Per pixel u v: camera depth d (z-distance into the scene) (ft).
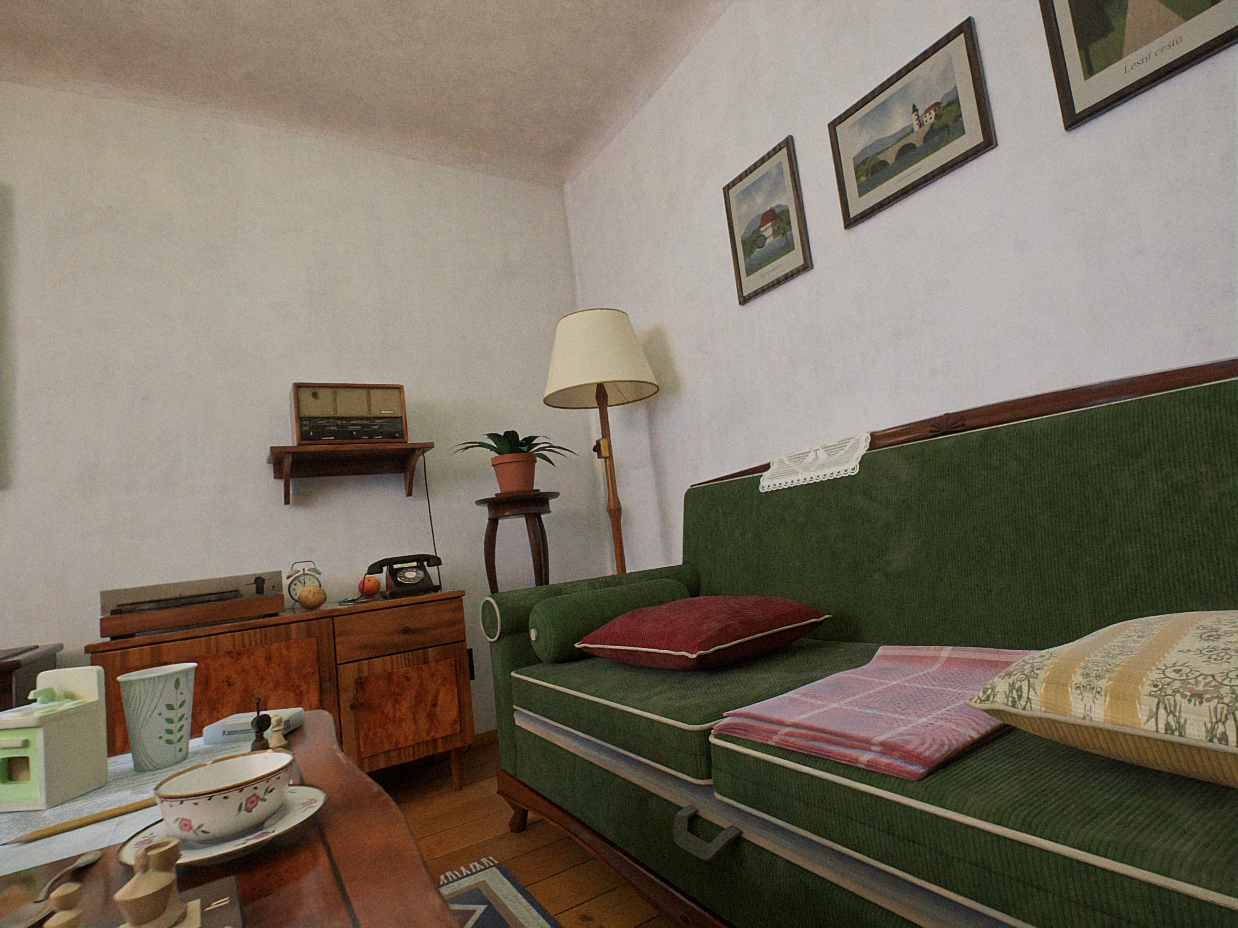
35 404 6.441
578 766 4.317
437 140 8.887
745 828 2.934
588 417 9.672
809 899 2.591
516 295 9.365
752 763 2.856
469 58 7.529
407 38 7.132
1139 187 3.912
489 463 8.781
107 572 6.533
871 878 2.362
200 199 7.462
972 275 4.792
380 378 8.206
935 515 4.365
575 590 5.873
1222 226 3.602
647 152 8.239
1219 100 3.587
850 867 2.444
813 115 5.973
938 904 2.152
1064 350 4.297
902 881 2.304
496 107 8.420
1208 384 3.306
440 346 8.671
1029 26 4.386
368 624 6.334
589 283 9.658
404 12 6.788
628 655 4.420
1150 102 3.847
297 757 2.438
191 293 7.276
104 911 1.425
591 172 9.453
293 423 7.163
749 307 6.798
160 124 7.366
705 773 3.189
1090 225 4.138
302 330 7.816
